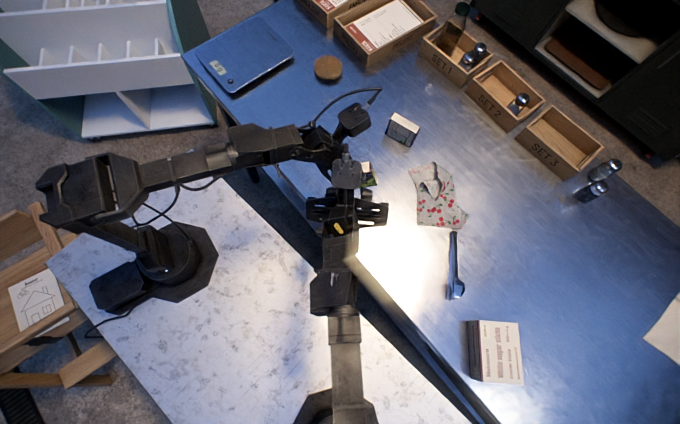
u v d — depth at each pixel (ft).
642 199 3.124
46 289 3.799
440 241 2.914
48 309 3.731
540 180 3.146
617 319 2.757
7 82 6.718
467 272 2.835
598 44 6.915
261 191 6.175
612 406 2.544
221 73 3.308
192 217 3.050
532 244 2.938
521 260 2.887
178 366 2.649
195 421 2.533
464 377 2.569
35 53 4.878
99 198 1.545
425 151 3.198
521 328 2.704
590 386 2.584
